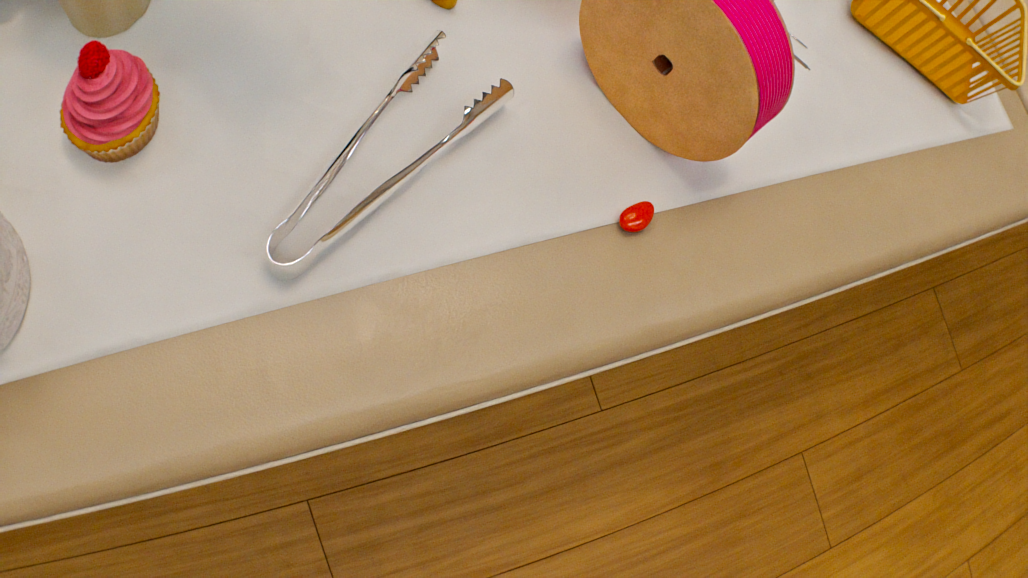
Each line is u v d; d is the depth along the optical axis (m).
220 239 0.428
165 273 0.414
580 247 0.483
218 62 0.459
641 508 1.146
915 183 0.578
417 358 0.439
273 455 0.415
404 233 0.457
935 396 1.349
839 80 0.587
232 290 0.422
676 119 0.480
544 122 0.503
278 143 0.454
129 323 0.401
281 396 0.414
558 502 1.118
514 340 0.457
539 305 0.466
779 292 0.519
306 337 0.426
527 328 0.461
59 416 0.375
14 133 0.410
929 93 0.618
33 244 0.396
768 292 0.515
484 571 1.062
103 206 0.415
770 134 0.549
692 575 1.134
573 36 0.529
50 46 0.431
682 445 1.192
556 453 1.139
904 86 0.610
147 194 0.424
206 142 0.442
